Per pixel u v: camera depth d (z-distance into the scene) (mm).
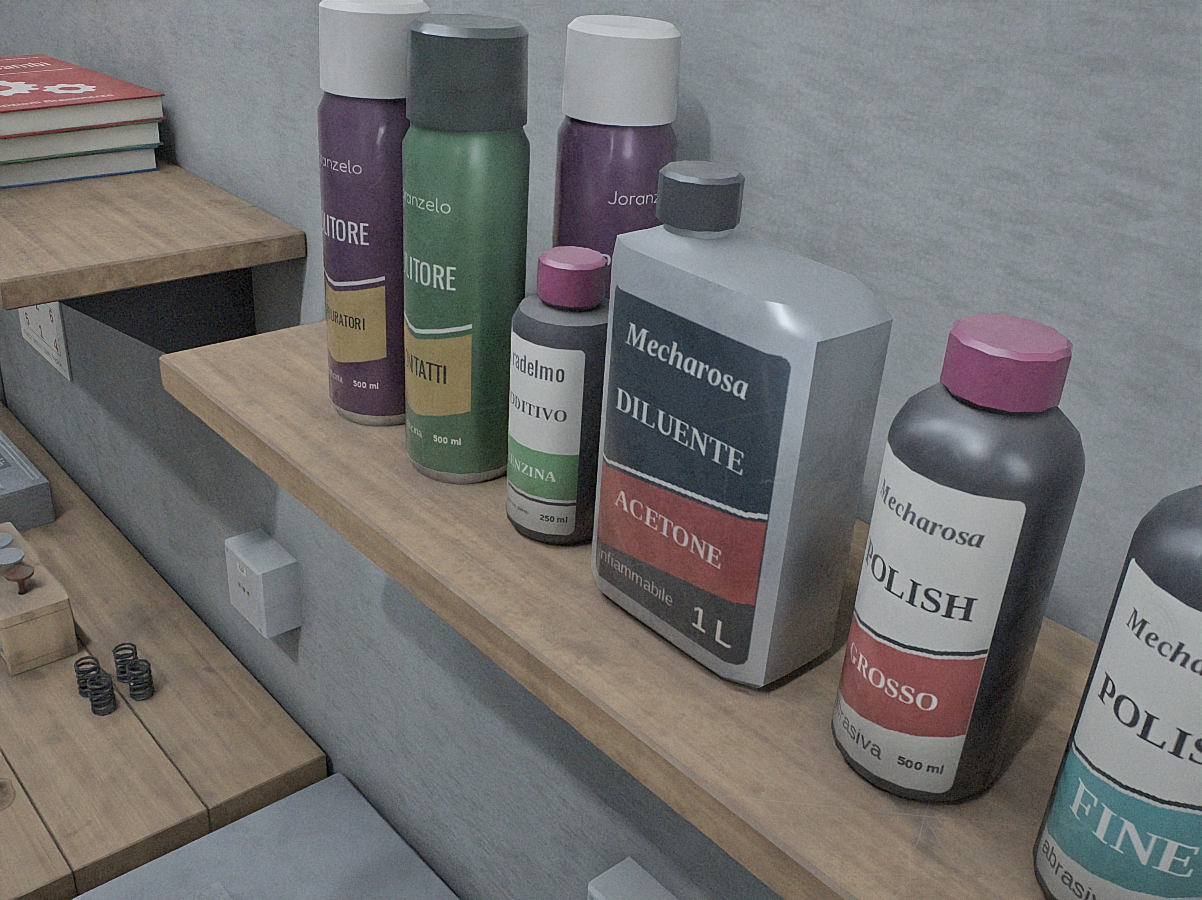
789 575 472
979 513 385
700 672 510
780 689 503
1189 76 456
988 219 539
